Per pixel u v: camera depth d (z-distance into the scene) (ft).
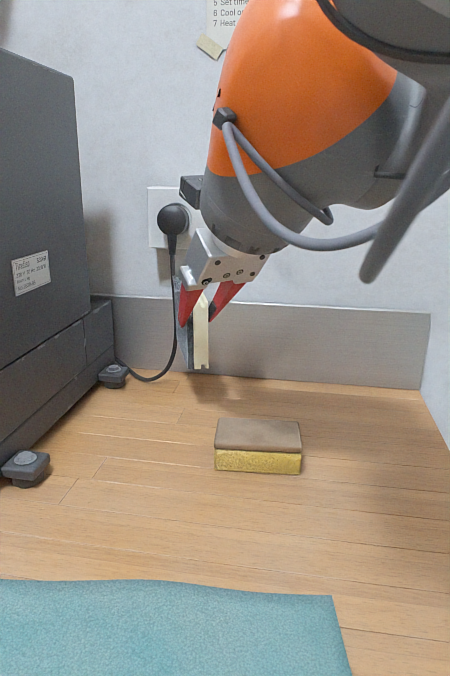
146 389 2.302
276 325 2.335
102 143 2.240
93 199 2.334
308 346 2.342
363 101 0.982
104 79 2.147
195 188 1.589
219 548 1.326
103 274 2.451
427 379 2.341
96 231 2.384
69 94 1.821
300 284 2.297
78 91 2.181
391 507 1.497
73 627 1.066
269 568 1.259
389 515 1.461
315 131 1.004
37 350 1.724
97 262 2.436
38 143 1.636
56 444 1.825
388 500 1.529
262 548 1.328
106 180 2.293
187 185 1.633
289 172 1.093
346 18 0.673
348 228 2.178
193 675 0.965
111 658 0.997
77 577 1.222
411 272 2.192
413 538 1.367
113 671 0.971
